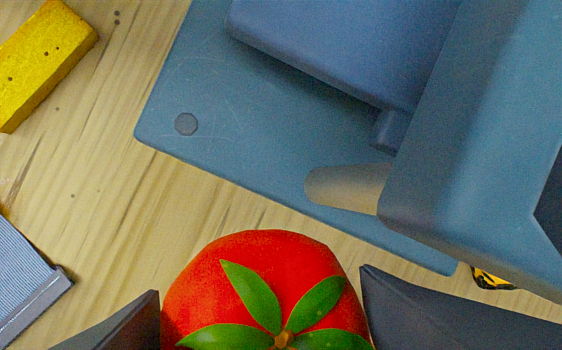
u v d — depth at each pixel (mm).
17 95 266
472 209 92
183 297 123
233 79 280
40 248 288
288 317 121
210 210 305
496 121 93
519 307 341
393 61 194
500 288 314
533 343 76
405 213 107
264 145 284
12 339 277
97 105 293
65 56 271
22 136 286
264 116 283
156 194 299
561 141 95
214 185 305
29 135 287
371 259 323
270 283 121
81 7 291
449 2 197
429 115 115
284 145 286
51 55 270
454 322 88
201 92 277
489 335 80
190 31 276
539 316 343
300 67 198
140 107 297
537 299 343
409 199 106
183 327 120
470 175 93
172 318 124
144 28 297
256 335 117
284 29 186
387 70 193
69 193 291
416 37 195
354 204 209
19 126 286
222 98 279
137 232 297
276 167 285
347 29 190
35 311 277
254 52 282
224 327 115
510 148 93
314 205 289
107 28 293
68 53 271
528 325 83
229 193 306
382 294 119
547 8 95
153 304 134
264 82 283
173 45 276
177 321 122
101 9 293
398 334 110
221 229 306
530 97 93
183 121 274
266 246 128
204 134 278
